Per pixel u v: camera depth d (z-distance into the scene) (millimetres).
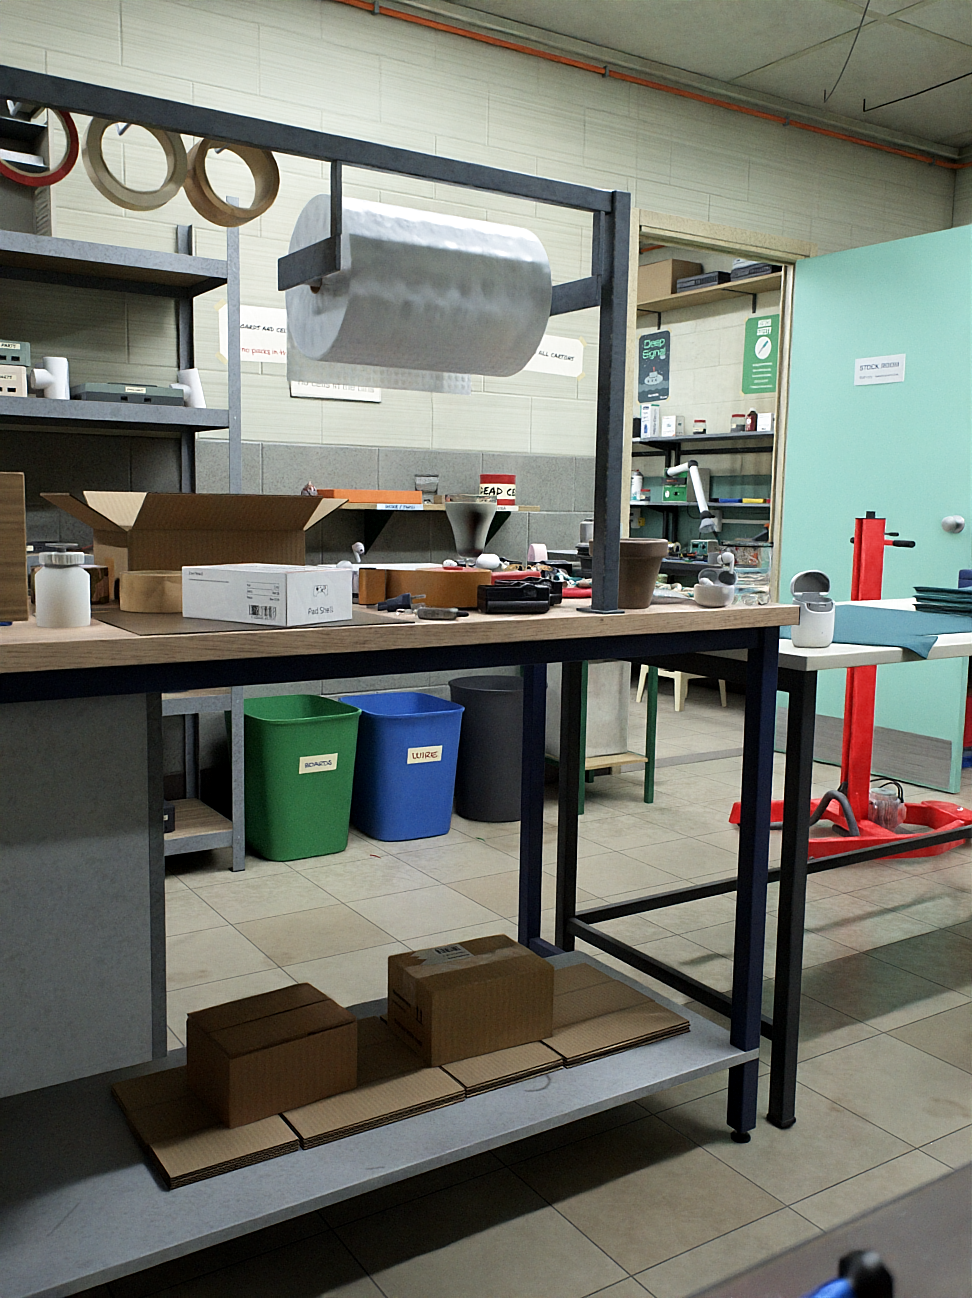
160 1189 1464
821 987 2502
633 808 3946
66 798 1267
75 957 1292
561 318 4073
